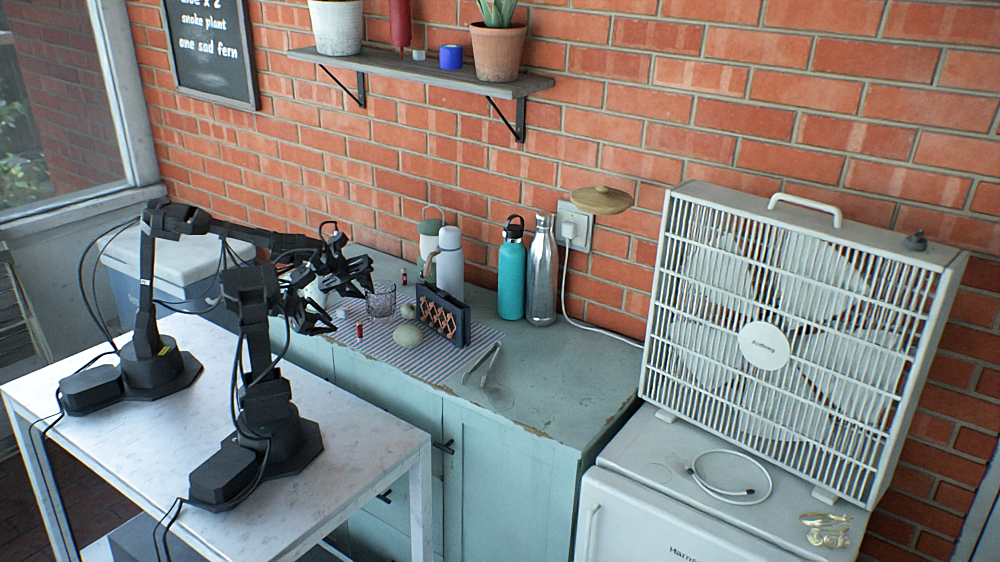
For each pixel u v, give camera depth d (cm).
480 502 173.7
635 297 181.0
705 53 150.2
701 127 156.5
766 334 137.2
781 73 143.3
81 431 160.3
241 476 143.0
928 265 114.8
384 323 188.6
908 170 136.9
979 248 135.0
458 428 167.4
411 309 189.4
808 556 127.9
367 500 149.7
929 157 134.2
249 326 131.6
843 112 139.6
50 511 190.0
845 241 122.2
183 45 245.5
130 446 156.3
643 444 151.9
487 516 174.1
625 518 140.8
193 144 266.3
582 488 144.8
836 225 126.8
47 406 167.9
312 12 185.8
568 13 164.3
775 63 143.3
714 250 139.4
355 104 212.5
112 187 276.5
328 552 190.8
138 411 166.9
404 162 209.6
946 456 151.9
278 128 236.0
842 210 146.0
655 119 161.7
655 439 153.4
